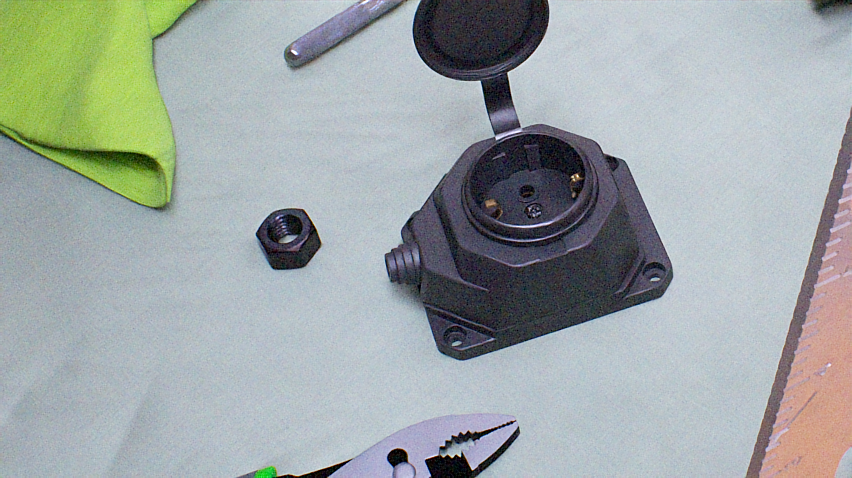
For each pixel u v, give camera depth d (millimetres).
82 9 744
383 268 661
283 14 763
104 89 705
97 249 680
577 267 613
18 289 670
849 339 360
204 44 755
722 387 610
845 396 374
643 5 745
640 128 697
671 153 687
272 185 695
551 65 726
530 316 621
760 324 627
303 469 602
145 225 687
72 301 663
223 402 625
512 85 720
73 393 633
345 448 607
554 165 646
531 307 618
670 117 700
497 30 621
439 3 606
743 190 670
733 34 728
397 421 613
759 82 708
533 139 638
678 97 707
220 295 659
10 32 747
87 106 700
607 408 609
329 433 612
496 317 617
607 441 599
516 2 616
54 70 730
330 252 669
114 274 671
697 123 696
